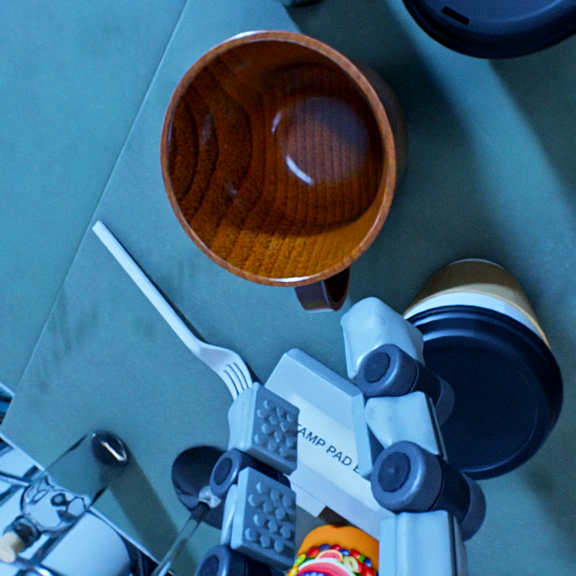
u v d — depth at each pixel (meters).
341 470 0.334
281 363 0.321
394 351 0.120
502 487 0.321
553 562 0.327
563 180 0.255
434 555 0.093
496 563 0.341
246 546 0.128
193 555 0.430
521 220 0.267
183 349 0.362
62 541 1.361
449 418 0.198
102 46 0.316
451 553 0.094
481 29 0.150
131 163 0.325
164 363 0.371
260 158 0.275
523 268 0.274
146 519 0.433
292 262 0.225
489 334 0.183
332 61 0.183
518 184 0.261
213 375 0.361
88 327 0.382
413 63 0.258
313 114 0.270
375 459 0.110
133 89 0.319
